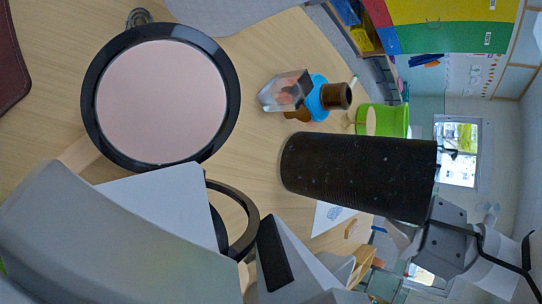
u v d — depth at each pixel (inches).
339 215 18.98
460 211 7.63
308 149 10.17
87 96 2.38
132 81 2.71
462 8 35.90
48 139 3.91
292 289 2.09
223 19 6.15
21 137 3.19
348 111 17.99
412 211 6.54
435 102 123.16
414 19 51.66
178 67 2.97
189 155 4.03
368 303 2.05
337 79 15.91
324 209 16.29
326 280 2.16
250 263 10.66
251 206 3.24
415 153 6.76
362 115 18.65
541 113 43.36
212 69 3.26
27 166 3.39
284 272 2.24
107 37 4.81
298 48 11.82
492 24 32.75
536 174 47.79
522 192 61.98
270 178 11.12
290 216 12.89
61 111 4.15
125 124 3.02
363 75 98.16
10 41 2.19
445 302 83.30
